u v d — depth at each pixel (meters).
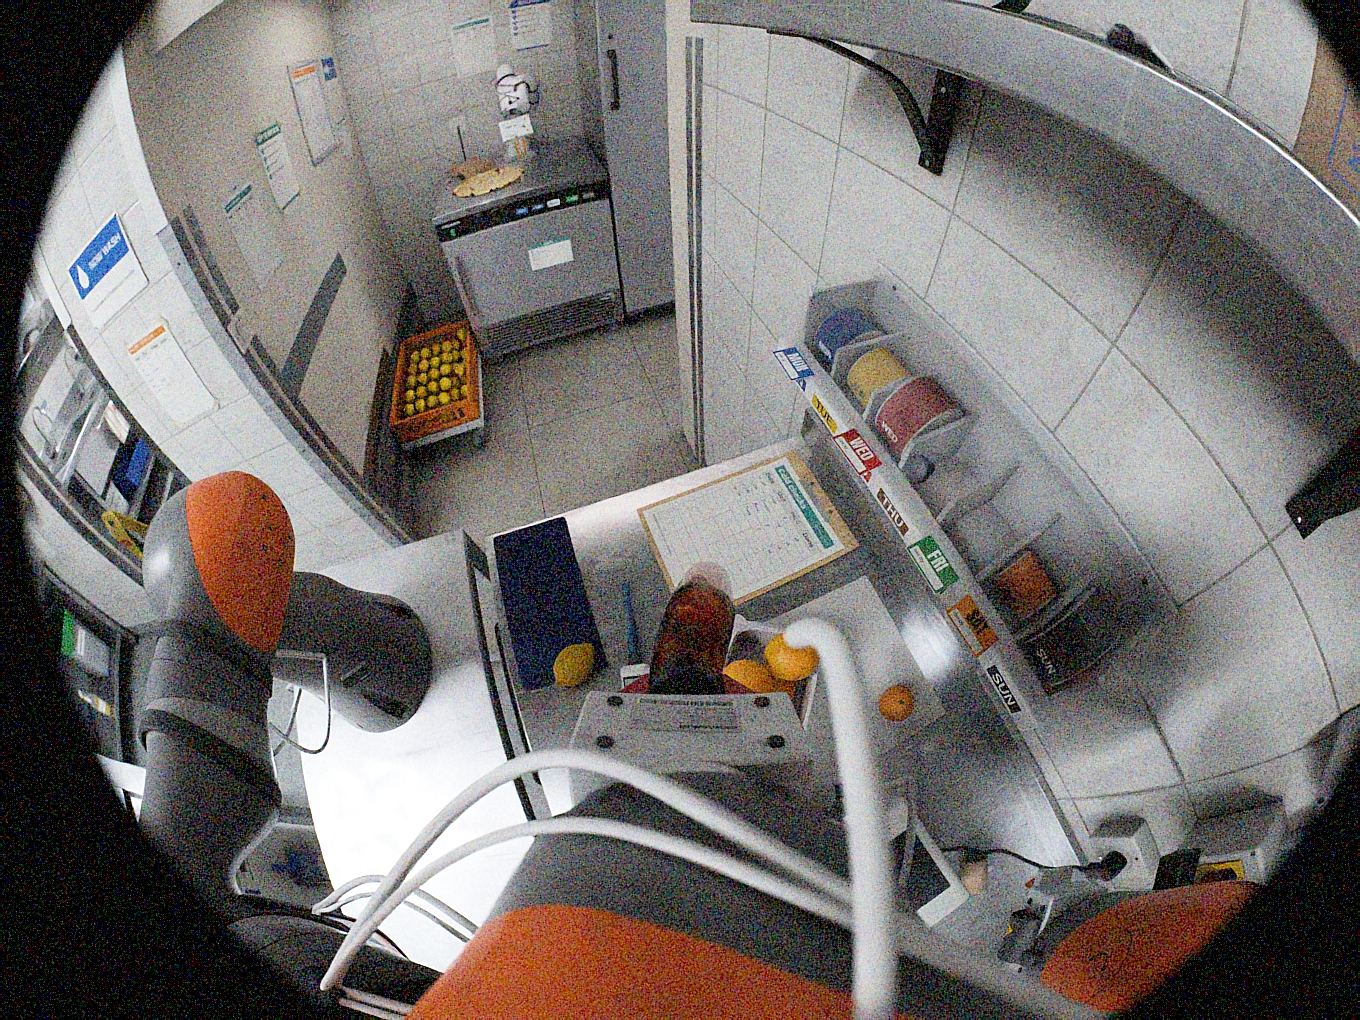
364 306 1.601
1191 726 0.201
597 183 1.733
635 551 0.693
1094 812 0.299
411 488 1.725
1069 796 0.345
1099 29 0.168
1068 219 0.274
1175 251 0.197
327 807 0.354
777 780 0.125
